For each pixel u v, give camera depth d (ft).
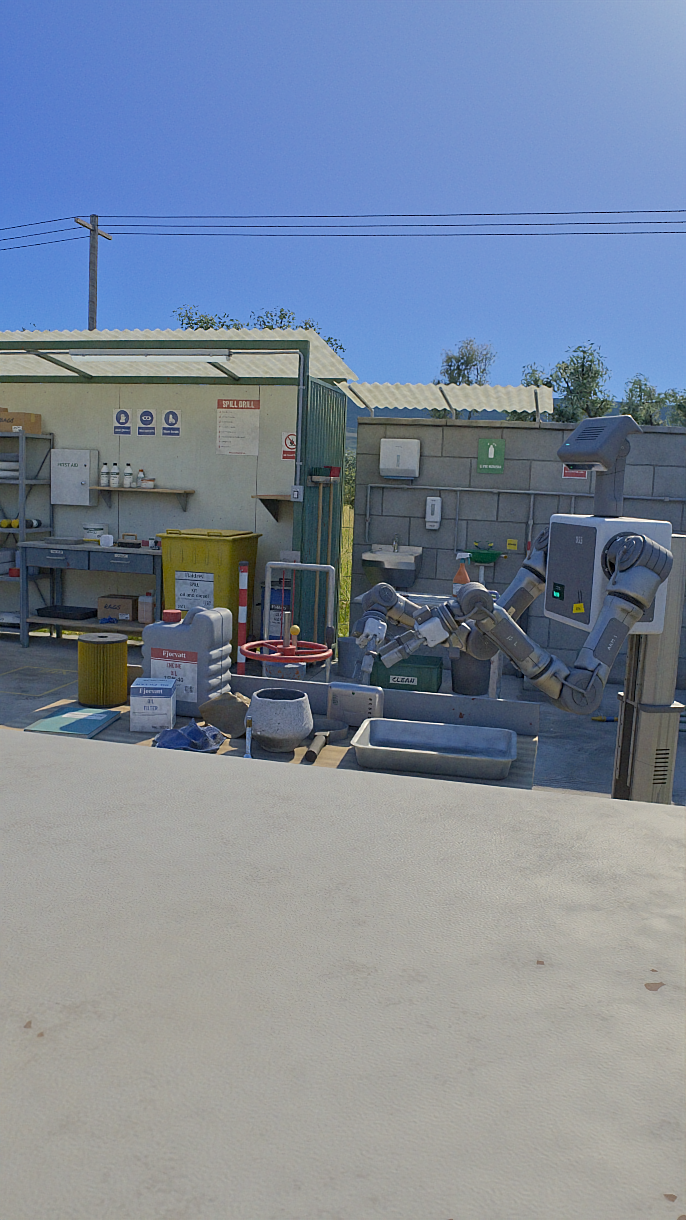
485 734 6.709
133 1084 0.839
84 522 25.481
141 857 1.353
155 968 1.046
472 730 6.726
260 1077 0.859
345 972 1.057
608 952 1.124
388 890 1.279
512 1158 0.763
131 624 23.905
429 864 1.373
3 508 26.025
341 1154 0.761
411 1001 1.001
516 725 7.189
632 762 7.628
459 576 17.975
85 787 1.642
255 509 24.268
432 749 6.646
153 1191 0.709
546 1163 0.758
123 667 7.550
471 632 7.920
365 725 6.661
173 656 7.247
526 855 1.420
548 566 7.758
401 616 7.722
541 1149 0.775
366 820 1.543
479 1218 0.695
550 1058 0.905
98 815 1.511
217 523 24.567
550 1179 0.739
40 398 25.312
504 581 23.052
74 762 1.781
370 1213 0.697
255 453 24.061
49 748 1.863
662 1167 0.755
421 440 23.080
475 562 22.299
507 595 8.026
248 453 24.106
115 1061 0.872
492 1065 0.892
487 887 1.300
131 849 1.380
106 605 24.468
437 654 23.697
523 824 1.552
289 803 1.609
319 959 1.084
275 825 1.503
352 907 1.222
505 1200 0.715
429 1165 0.752
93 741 1.926
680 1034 0.952
